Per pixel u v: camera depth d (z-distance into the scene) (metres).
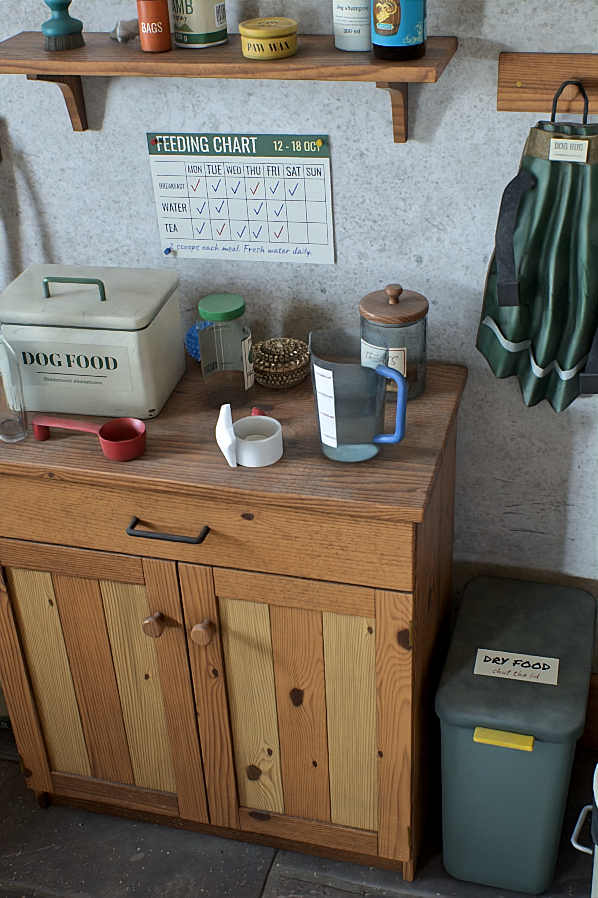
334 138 1.725
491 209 1.719
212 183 1.815
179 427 1.718
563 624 1.903
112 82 1.773
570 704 1.747
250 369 1.742
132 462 1.640
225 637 1.764
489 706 1.751
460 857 1.938
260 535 1.628
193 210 1.849
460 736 1.775
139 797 2.023
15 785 2.206
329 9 1.627
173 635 1.782
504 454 1.939
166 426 1.723
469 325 1.830
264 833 1.983
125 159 1.836
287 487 1.567
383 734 1.774
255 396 1.789
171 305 1.769
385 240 1.791
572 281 1.690
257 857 2.037
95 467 1.633
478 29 1.587
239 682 1.809
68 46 1.632
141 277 1.772
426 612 1.765
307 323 1.907
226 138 1.768
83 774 2.042
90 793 2.055
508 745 1.708
